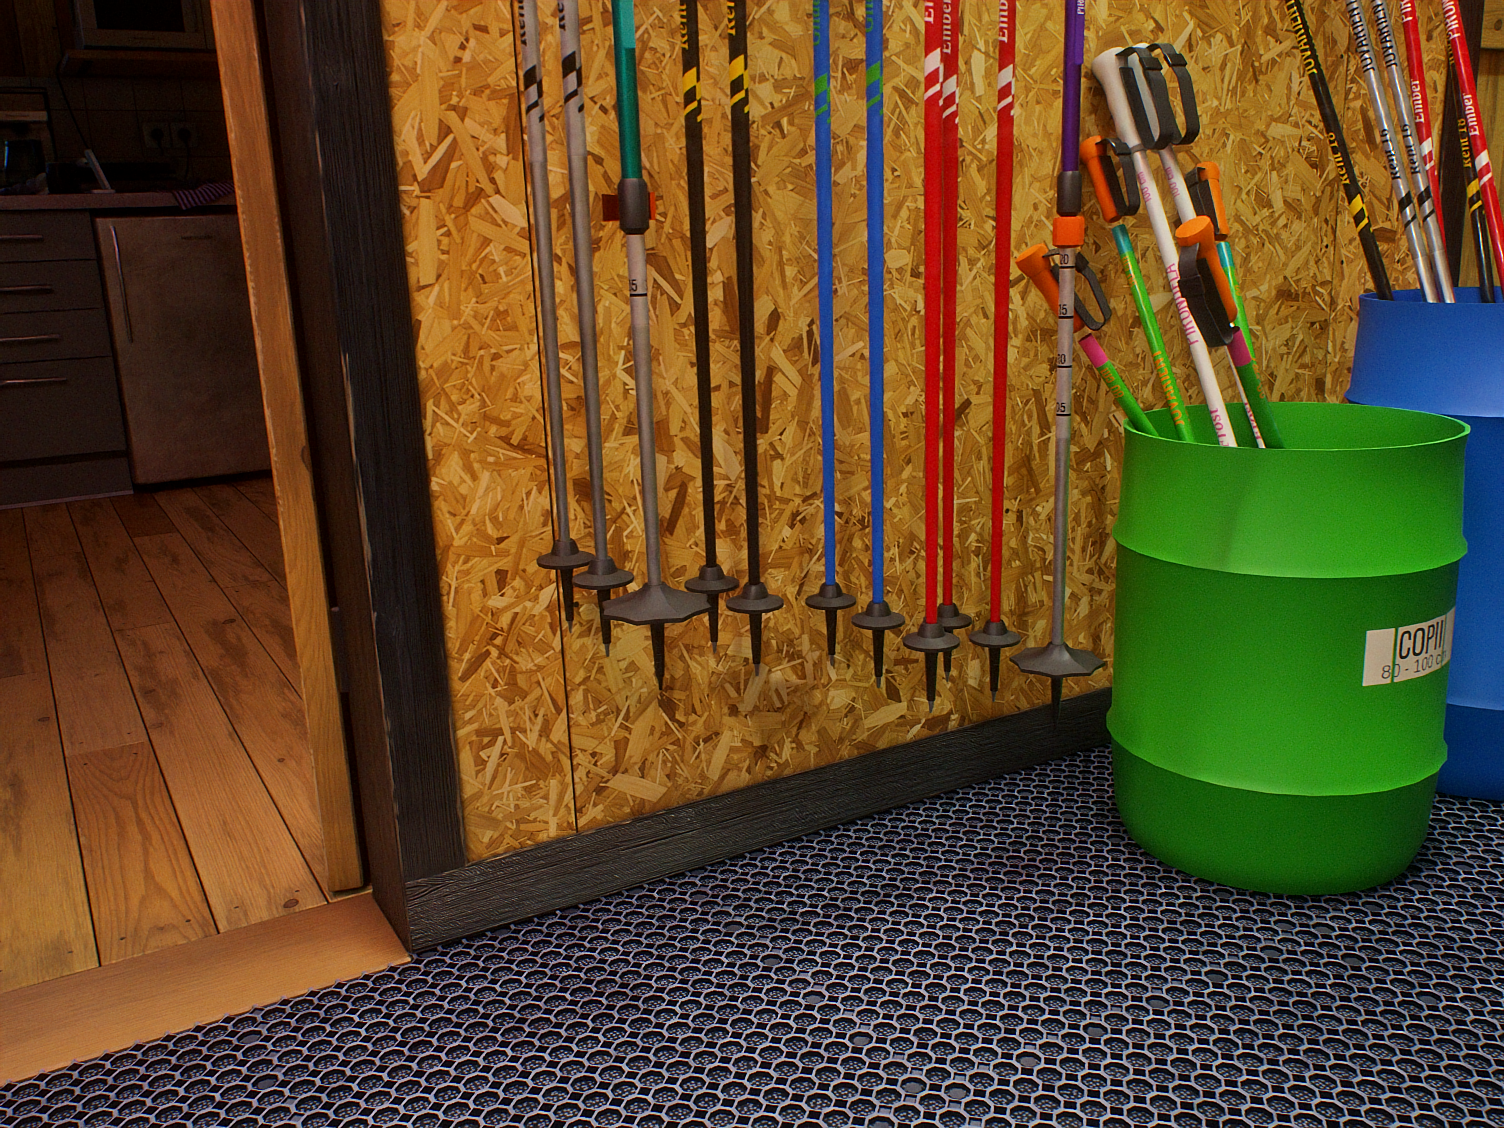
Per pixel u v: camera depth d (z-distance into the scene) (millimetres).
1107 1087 1137
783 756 1599
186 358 4036
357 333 1238
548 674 1416
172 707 2177
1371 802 1400
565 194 1322
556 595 1402
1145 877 1493
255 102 1306
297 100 1226
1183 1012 1245
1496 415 1527
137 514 3800
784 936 1403
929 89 1208
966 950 1367
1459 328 1540
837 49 1446
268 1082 1194
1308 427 1634
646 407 1110
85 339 3922
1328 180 1891
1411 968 1296
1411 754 1404
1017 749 1786
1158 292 1764
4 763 1964
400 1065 1208
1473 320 1529
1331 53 1842
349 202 1211
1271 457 1325
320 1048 1245
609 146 1335
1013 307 1643
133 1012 1306
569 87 1134
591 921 1451
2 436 3863
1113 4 1629
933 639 1338
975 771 1755
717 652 1521
